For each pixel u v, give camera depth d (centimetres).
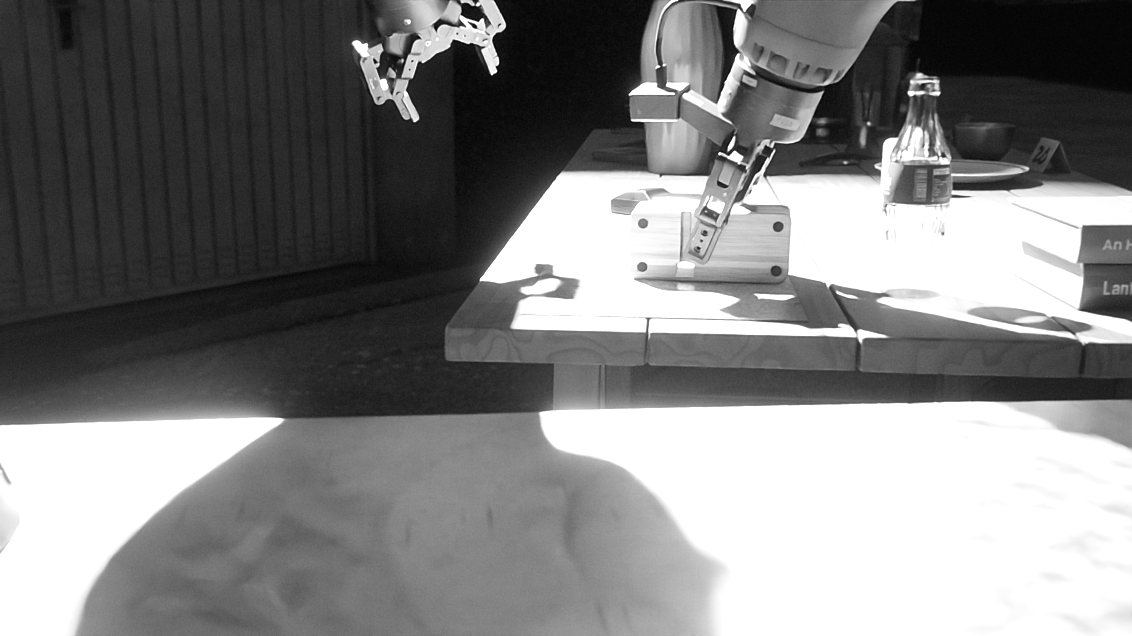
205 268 460.0
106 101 421.1
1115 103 1480.2
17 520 61.7
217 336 401.8
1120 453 73.5
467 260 528.4
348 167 502.5
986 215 148.4
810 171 192.0
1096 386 329.3
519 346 94.2
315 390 340.9
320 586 55.8
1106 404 82.8
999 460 72.2
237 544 60.3
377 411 322.4
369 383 347.5
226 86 455.5
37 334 401.3
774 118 102.5
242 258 471.0
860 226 140.5
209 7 444.7
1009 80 2051.0
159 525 62.6
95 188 423.2
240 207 466.8
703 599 54.6
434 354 377.8
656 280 110.6
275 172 476.1
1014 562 58.7
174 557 58.9
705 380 351.2
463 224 547.7
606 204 156.7
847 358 92.3
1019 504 65.7
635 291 106.0
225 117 457.7
